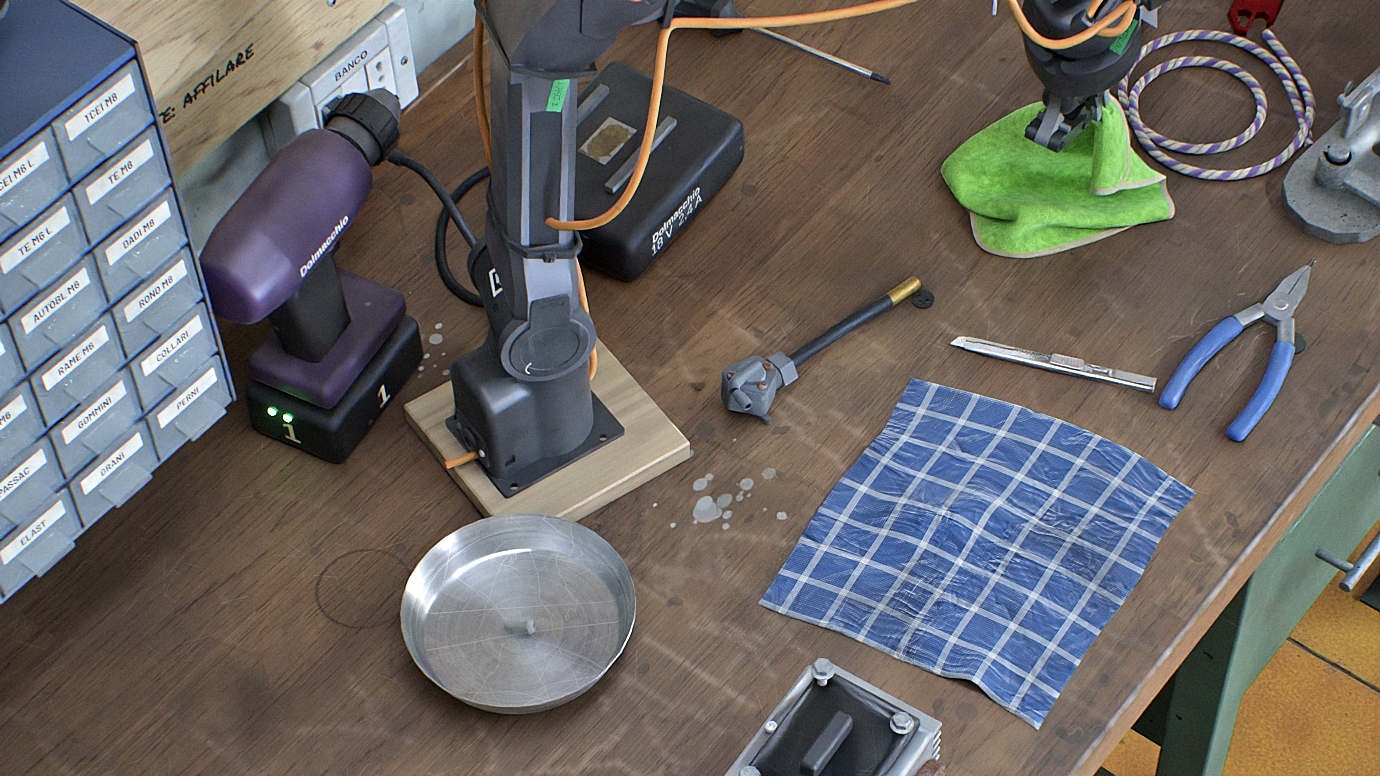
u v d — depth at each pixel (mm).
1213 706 2174
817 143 1959
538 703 1628
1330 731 2724
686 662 1691
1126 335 1852
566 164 1561
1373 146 1951
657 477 1778
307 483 1773
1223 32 2027
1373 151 1955
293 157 1651
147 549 1741
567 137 1544
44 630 1704
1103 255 1895
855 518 1757
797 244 1901
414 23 1910
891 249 1898
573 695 1642
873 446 1786
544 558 1722
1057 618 1711
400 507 1762
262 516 1757
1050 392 1822
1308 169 1928
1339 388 1825
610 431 1772
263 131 1823
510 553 1724
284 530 1751
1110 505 1765
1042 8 1619
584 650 1681
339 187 1653
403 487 1772
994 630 1705
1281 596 2305
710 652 1696
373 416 1789
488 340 1707
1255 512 1763
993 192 1913
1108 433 1801
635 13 1465
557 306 1630
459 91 1964
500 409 1696
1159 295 1874
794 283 1879
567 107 1526
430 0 1913
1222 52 2015
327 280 1701
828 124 1970
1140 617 1713
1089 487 1773
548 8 1456
